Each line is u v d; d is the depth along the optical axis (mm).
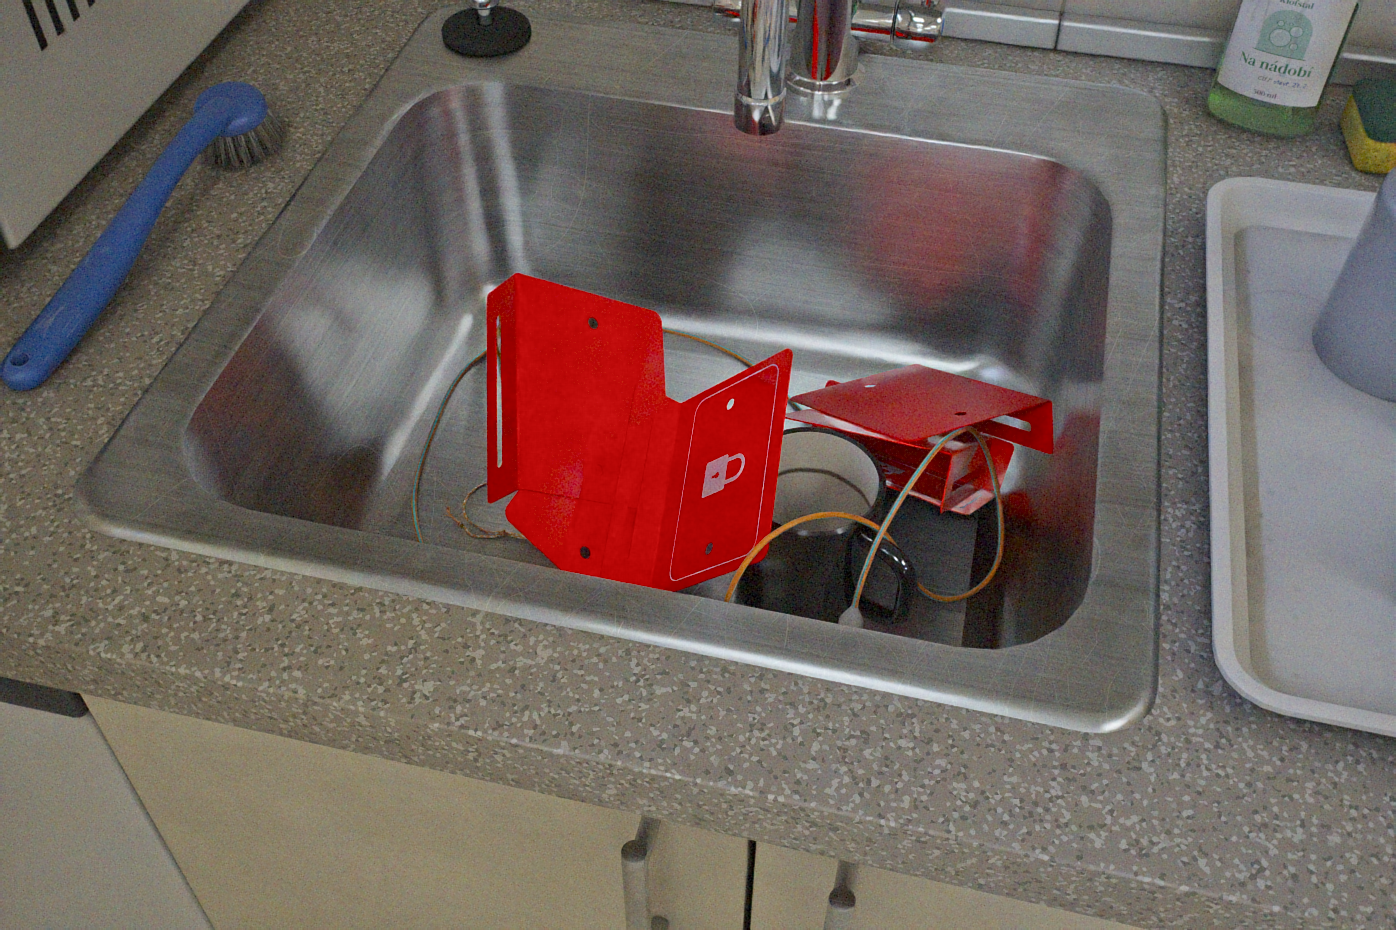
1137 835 530
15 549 623
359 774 700
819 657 581
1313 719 545
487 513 865
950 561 842
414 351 927
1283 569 617
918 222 891
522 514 747
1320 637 592
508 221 965
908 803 539
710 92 883
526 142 920
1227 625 572
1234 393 693
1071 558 674
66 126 770
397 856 760
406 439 904
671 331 977
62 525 633
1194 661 586
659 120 885
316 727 586
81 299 715
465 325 978
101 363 708
